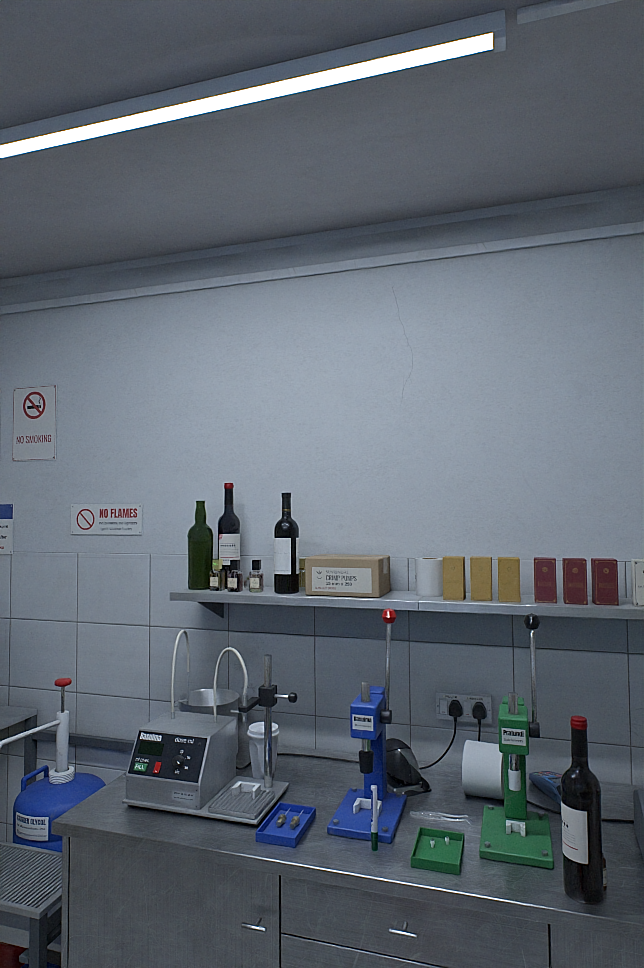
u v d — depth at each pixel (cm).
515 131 148.7
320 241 201.5
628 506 171.0
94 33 117.4
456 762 181.8
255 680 201.8
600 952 116.5
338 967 131.2
